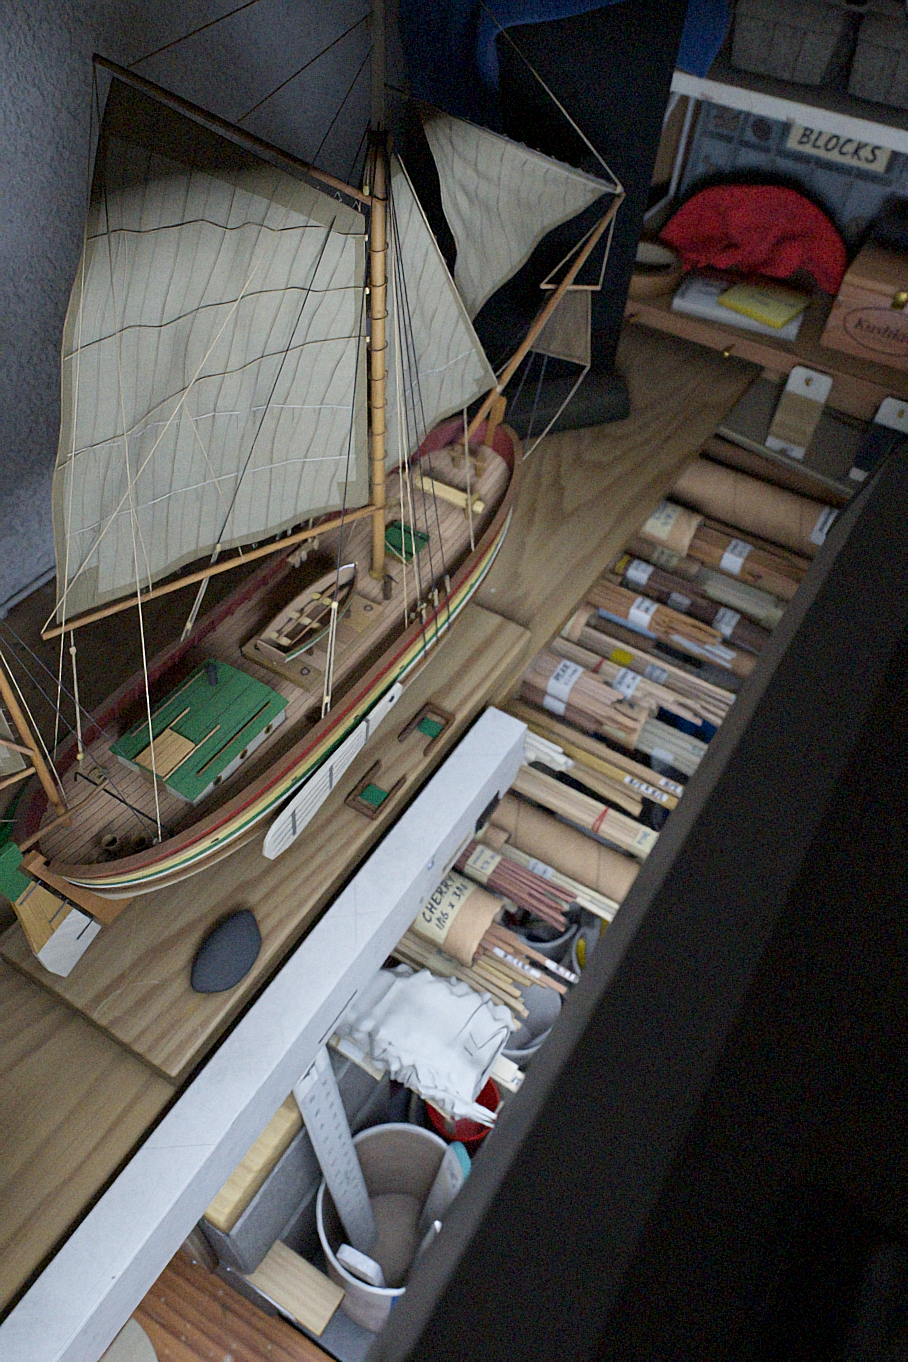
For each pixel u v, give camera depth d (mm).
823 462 1080
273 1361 869
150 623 751
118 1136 509
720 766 208
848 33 848
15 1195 488
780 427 1037
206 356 449
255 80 740
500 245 649
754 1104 141
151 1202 475
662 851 208
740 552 935
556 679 803
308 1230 843
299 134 808
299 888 585
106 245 402
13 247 625
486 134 530
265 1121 552
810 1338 115
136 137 388
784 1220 127
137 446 480
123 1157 503
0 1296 460
